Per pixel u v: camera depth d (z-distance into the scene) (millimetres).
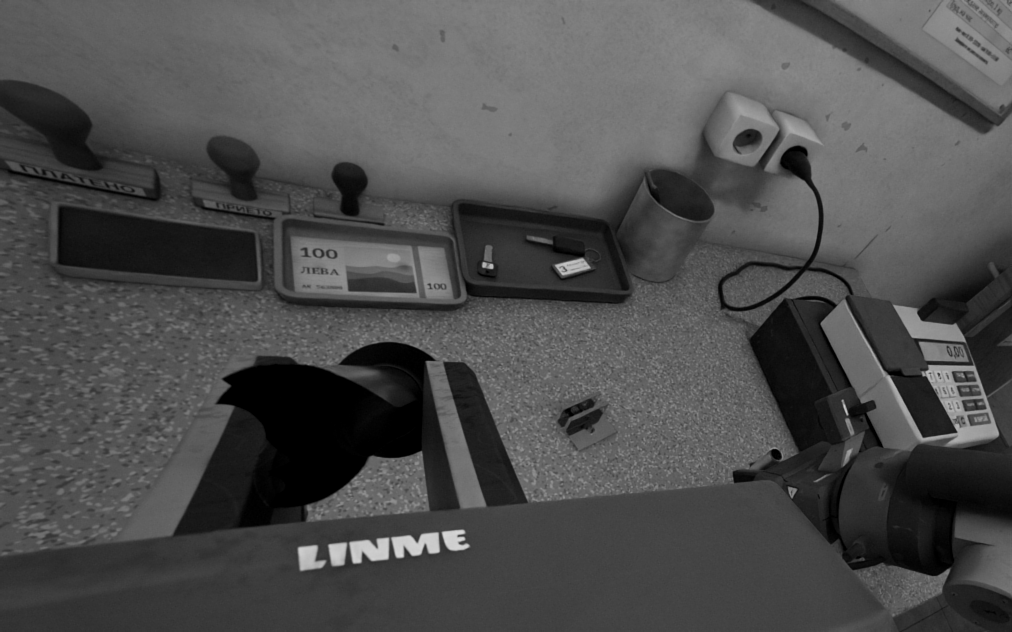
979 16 642
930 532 362
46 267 382
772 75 636
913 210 999
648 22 523
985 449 817
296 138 486
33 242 387
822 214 679
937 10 614
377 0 423
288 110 465
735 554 55
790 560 57
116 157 444
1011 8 647
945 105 783
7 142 400
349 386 57
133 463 348
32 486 323
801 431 720
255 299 441
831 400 413
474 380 95
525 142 589
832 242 997
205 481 53
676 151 687
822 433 691
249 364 76
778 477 439
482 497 65
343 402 59
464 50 479
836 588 55
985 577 310
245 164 437
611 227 719
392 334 497
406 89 487
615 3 495
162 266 409
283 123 472
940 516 363
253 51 424
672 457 612
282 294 441
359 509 407
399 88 484
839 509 404
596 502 54
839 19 578
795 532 61
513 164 607
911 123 794
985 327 1204
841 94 700
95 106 428
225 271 431
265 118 464
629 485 563
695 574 50
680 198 742
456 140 552
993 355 1470
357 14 426
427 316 528
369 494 417
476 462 71
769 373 760
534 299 617
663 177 710
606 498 55
